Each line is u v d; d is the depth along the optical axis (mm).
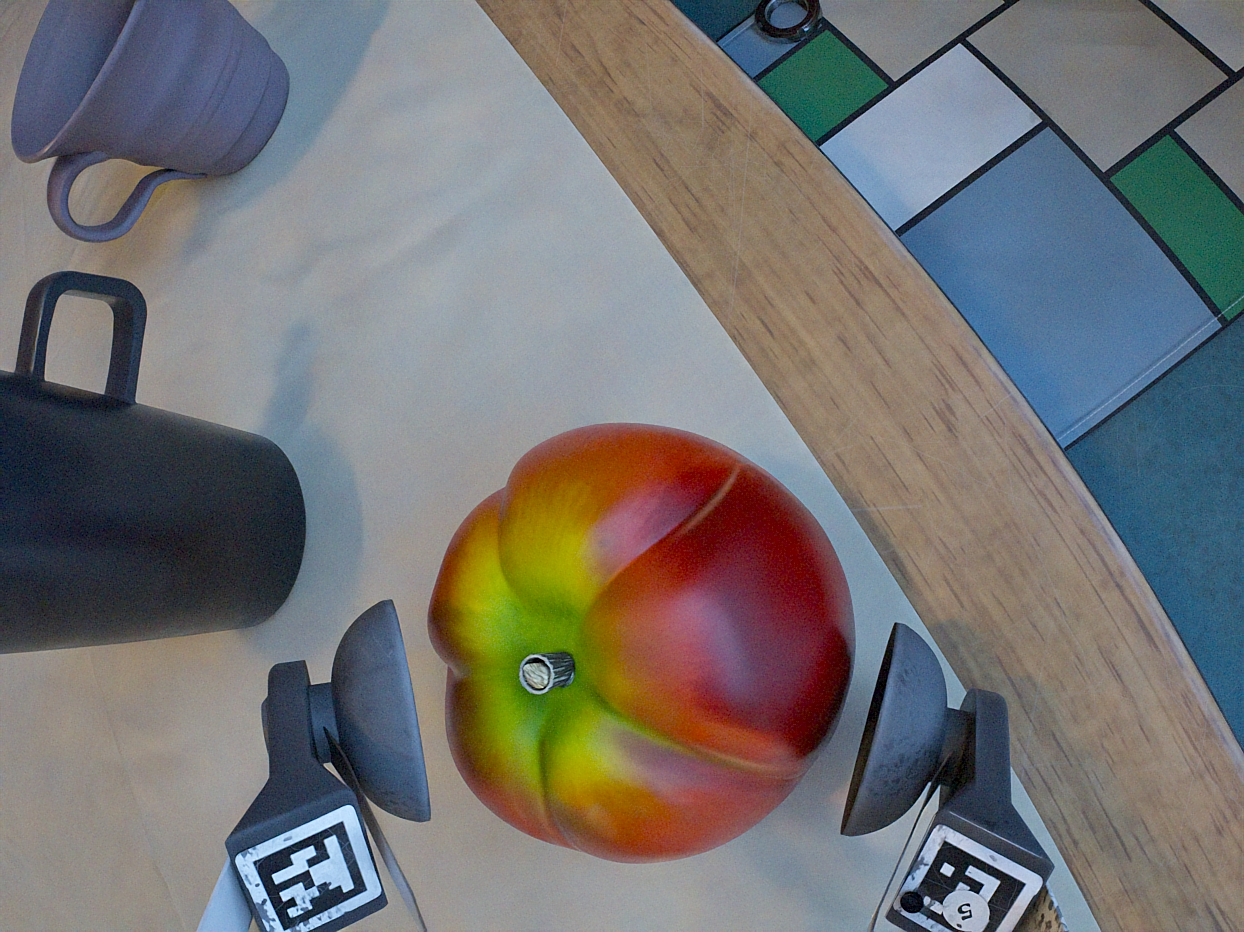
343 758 113
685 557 123
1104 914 132
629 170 202
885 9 445
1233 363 341
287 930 92
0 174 458
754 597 119
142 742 286
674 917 176
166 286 304
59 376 352
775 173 183
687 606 118
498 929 198
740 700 117
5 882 362
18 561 150
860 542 165
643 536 127
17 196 428
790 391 177
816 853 162
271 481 230
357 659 117
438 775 212
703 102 193
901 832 154
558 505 130
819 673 122
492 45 229
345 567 235
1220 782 124
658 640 118
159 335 302
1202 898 123
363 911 100
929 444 161
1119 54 373
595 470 132
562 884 191
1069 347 385
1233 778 123
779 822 167
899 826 155
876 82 446
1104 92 378
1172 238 358
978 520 155
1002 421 154
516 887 197
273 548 227
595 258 203
